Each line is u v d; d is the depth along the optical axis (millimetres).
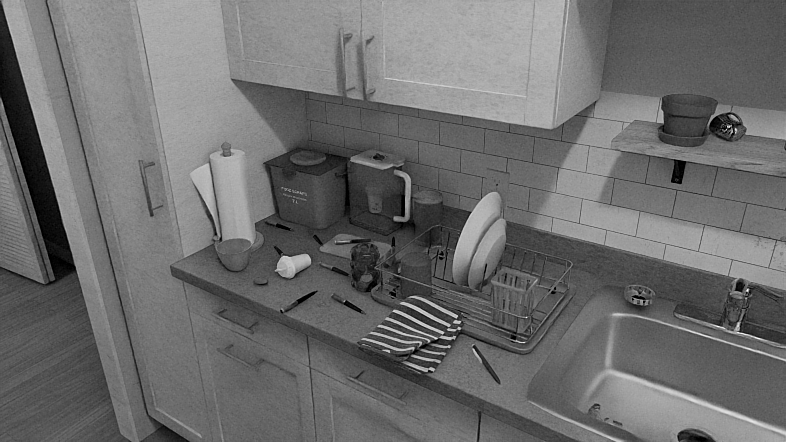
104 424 2452
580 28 1272
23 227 3295
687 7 1332
